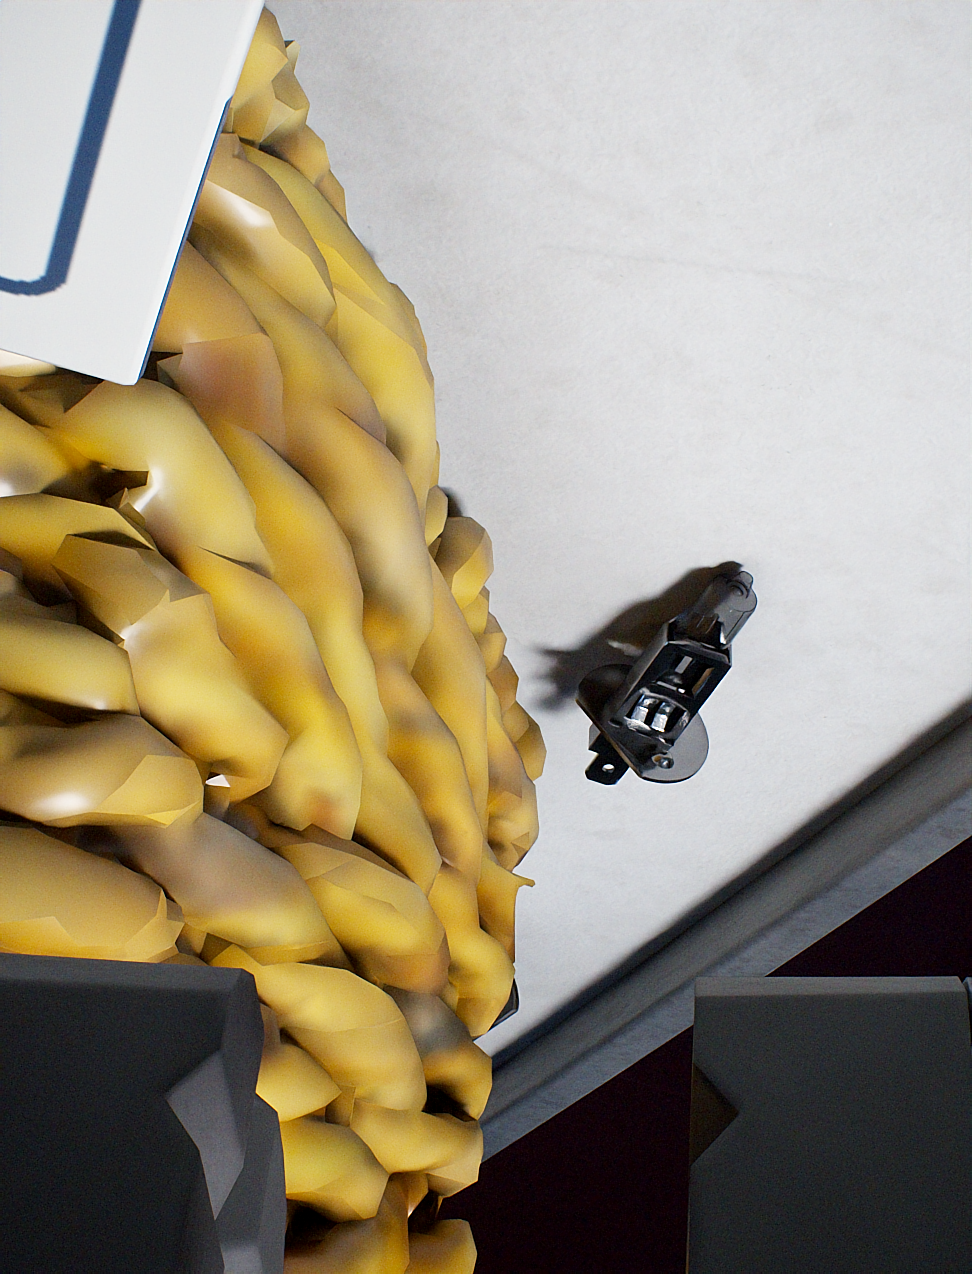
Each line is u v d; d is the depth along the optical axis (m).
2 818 0.234
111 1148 0.080
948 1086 0.081
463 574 0.371
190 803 0.253
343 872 0.312
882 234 0.322
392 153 0.323
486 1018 0.392
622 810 0.463
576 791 0.460
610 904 0.497
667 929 0.503
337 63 0.310
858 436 0.359
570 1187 3.098
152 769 0.242
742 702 0.425
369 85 0.313
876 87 0.299
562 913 0.504
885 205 0.317
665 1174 3.012
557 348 0.352
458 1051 0.365
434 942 0.339
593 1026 0.530
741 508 0.378
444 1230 0.366
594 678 0.413
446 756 0.347
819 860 0.455
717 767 0.445
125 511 0.255
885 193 0.315
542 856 0.484
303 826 0.308
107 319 0.182
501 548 0.397
